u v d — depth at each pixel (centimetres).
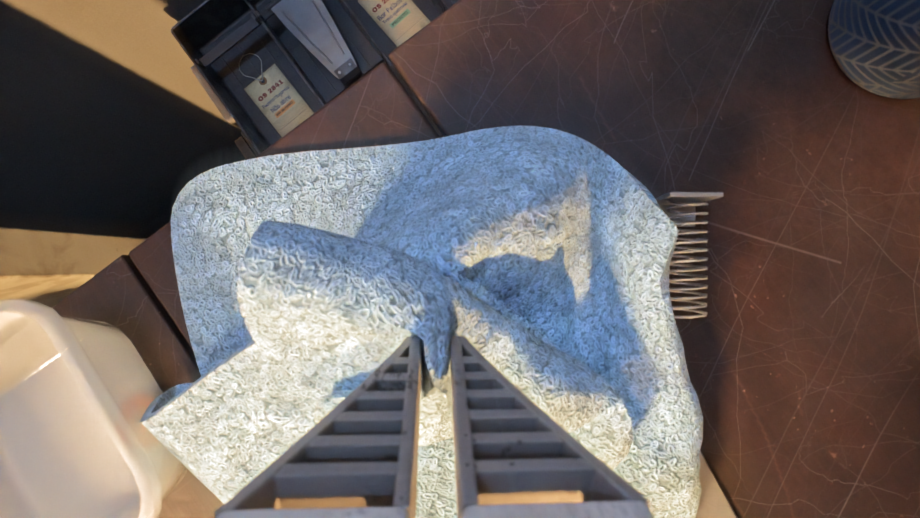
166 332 21.6
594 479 9.3
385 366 12.7
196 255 21.2
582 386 16.0
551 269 17.6
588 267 19.1
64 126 66.1
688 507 18.8
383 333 14.1
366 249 14.2
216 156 95.9
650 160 20.3
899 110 19.7
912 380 19.5
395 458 9.9
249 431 17.2
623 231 18.8
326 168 20.7
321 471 9.1
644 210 18.0
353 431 10.7
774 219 20.0
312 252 13.8
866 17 17.5
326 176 20.6
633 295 18.0
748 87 20.1
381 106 21.1
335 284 13.4
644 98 20.4
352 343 14.8
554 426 10.4
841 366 19.7
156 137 79.9
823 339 19.8
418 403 12.0
